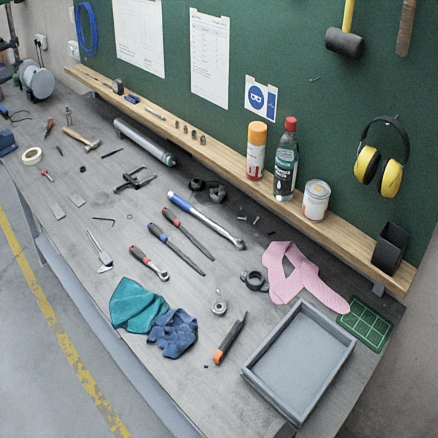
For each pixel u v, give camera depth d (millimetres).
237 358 1049
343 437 1683
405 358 1254
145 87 1716
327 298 1193
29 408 1725
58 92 2523
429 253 1027
